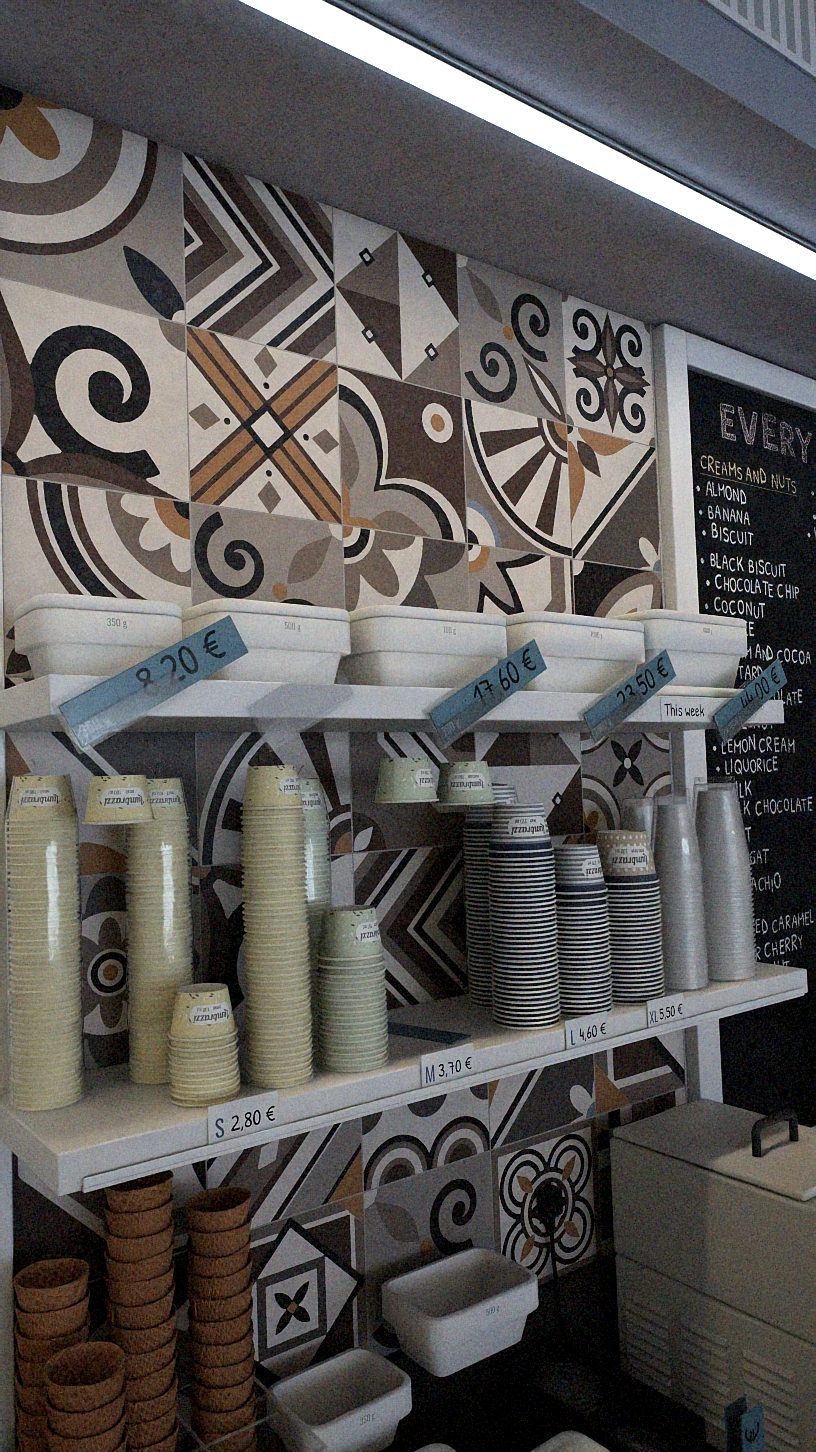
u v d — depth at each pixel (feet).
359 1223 4.285
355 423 4.518
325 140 4.048
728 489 6.115
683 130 4.063
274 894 3.375
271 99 3.795
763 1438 3.832
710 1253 4.480
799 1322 4.130
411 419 4.712
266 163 4.184
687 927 4.622
